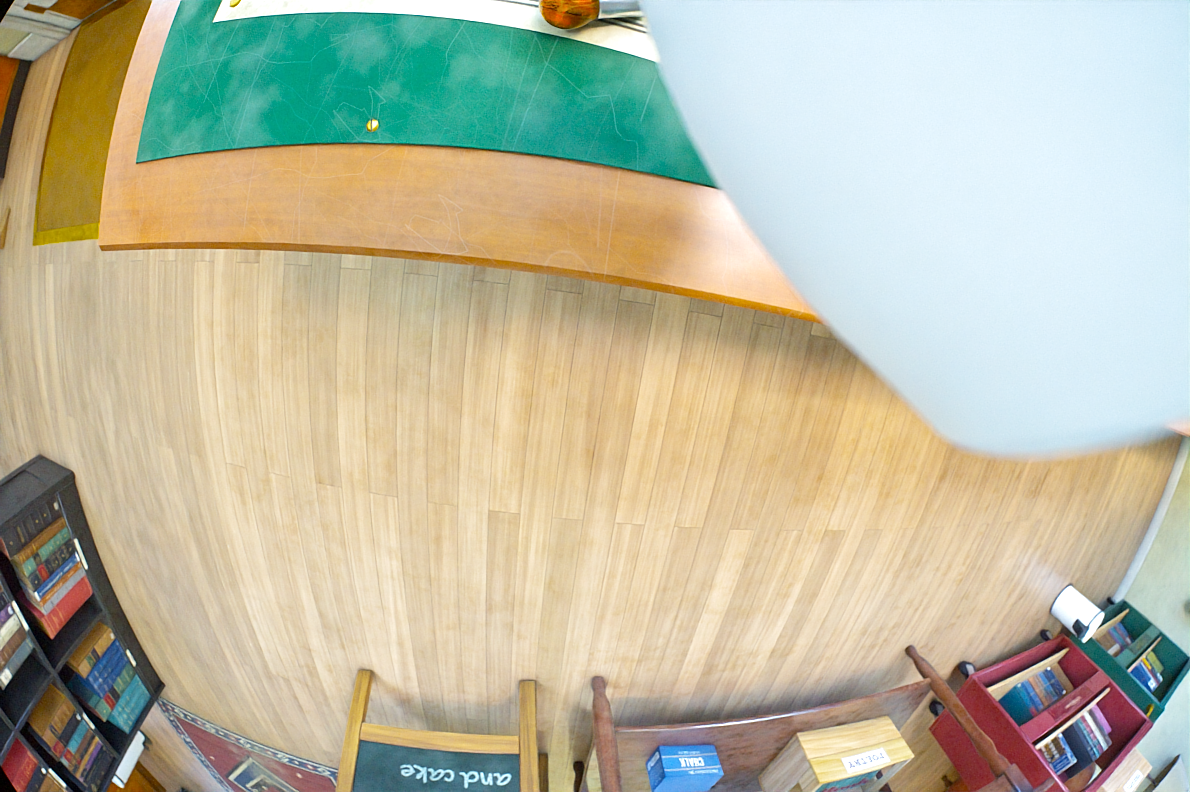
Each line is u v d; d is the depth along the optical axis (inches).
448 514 35.11
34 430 24.89
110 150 4.96
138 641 35.51
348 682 39.89
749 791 45.11
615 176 7.22
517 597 38.32
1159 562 57.32
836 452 38.13
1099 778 23.07
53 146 16.66
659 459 35.97
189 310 26.95
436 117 6.43
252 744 43.13
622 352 33.11
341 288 28.95
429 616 37.98
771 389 35.48
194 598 34.60
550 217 7.29
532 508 35.84
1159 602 53.44
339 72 5.84
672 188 7.39
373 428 32.26
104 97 17.72
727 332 33.67
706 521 38.30
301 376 30.25
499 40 6.15
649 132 6.98
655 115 6.90
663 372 33.94
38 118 14.01
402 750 32.54
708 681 45.21
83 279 23.05
